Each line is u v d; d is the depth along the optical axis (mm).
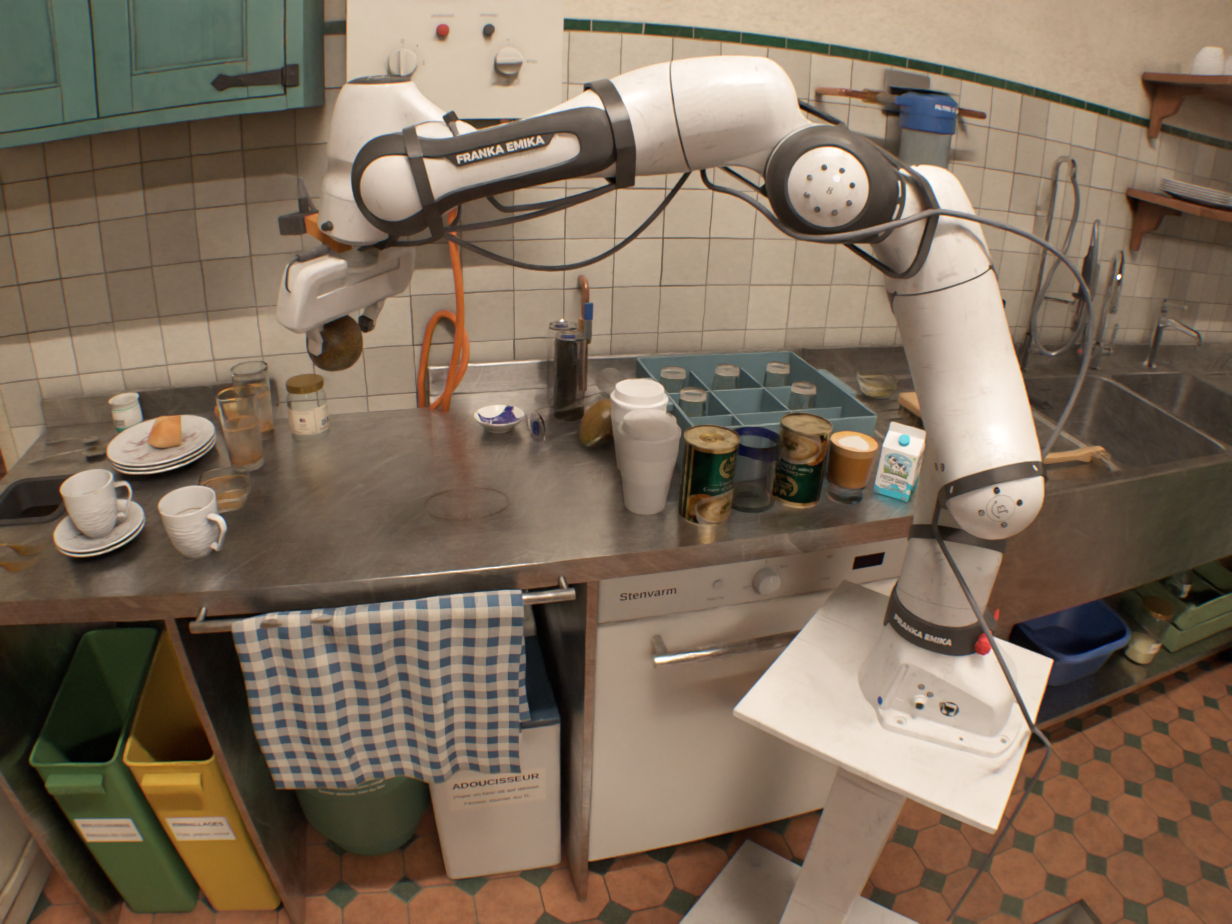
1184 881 1332
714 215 1499
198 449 1201
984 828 690
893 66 1439
